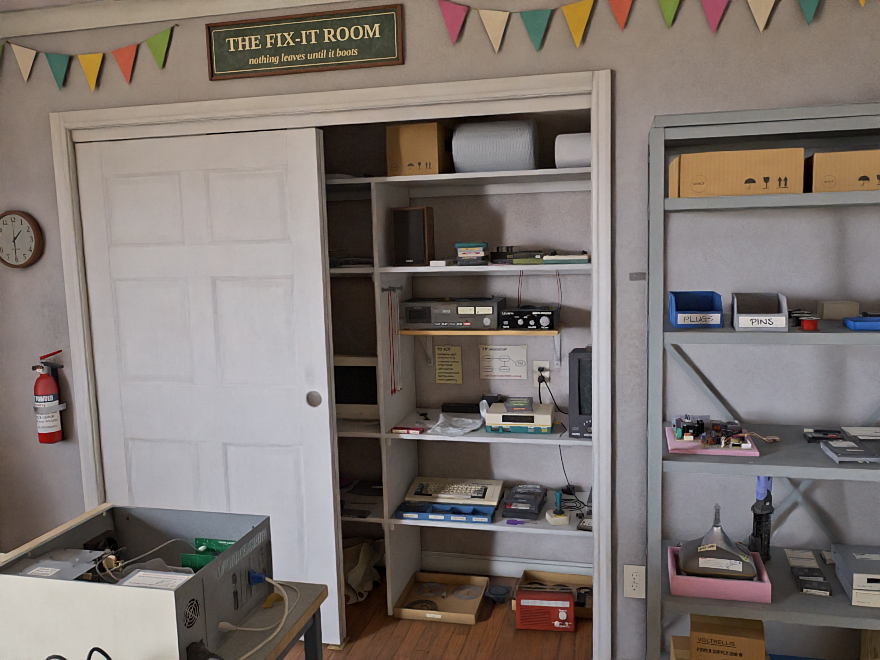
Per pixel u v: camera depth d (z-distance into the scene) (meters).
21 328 3.085
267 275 2.825
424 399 3.528
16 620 1.407
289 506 2.930
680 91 2.381
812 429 2.283
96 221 2.969
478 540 3.554
